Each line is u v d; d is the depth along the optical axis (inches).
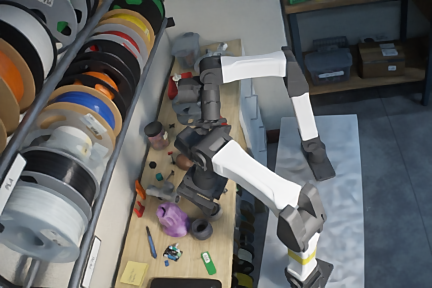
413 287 61.90
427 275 62.51
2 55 20.84
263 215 83.18
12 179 20.67
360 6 97.67
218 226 44.85
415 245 67.48
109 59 36.16
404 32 98.92
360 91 102.71
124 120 37.74
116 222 47.49
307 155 52.07
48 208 23.84
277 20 72.21
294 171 51.24
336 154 51.23
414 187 76.57
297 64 37.98
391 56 88.24
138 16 43.00
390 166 82.35
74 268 26.32
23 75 22.33
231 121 57.62
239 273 60.79
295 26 79.01
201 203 35.25
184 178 35.75
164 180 52.68
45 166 25.52
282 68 38.81
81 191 26.72
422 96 91.10
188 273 41.36
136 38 41.04
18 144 21.84
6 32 21.72
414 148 83.73
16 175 21.06
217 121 40.78
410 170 79.90
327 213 45.16
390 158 83.89
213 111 41.48
